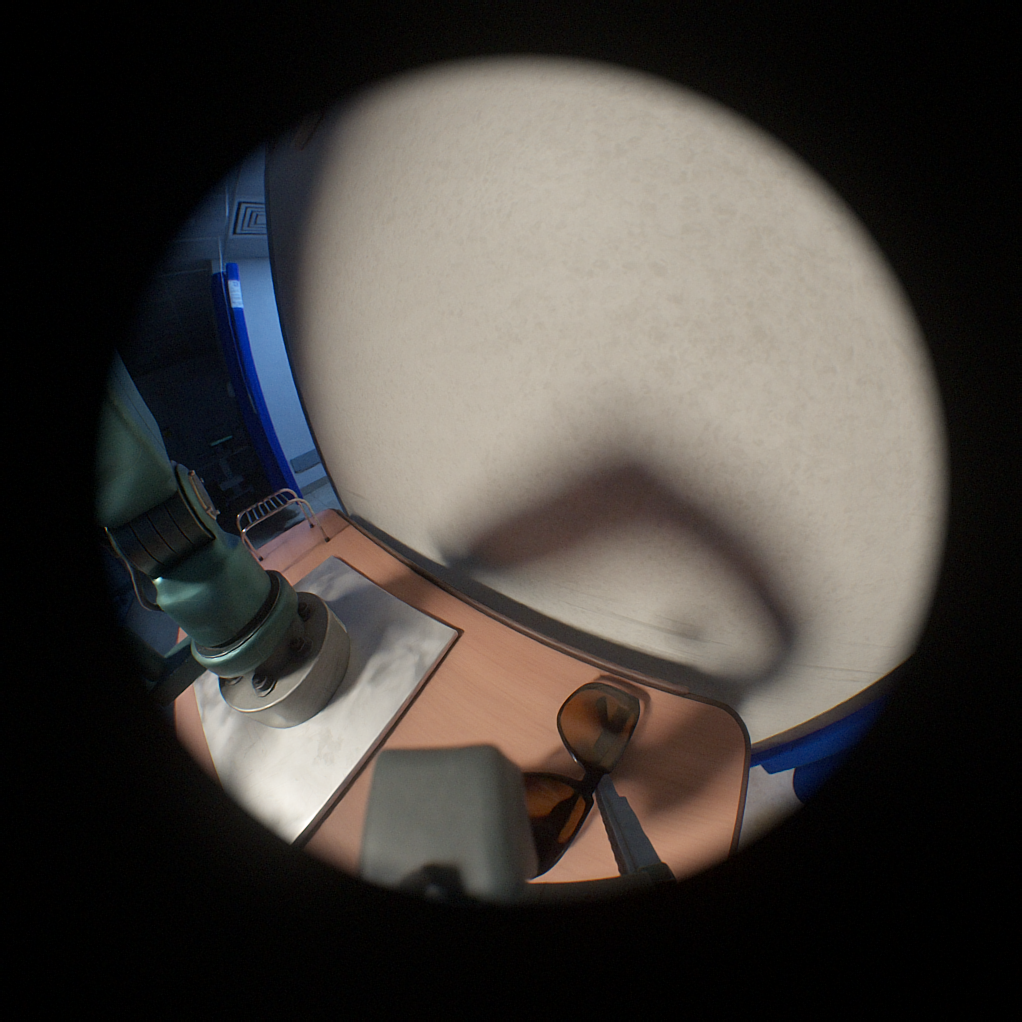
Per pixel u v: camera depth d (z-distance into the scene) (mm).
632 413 147
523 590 303
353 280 210
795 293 68
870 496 77
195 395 2525
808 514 107
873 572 84
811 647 129
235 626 112
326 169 144
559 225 110
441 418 236
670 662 231
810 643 129
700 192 67
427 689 187
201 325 1761
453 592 289
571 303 132
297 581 307
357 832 71
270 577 175
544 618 312
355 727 140
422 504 333
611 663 192
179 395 2259
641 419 145
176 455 2590
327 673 163
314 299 266
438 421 240
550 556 247
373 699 166
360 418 326
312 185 164
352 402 320
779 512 118
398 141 106
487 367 184
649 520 173
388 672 191
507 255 133
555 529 226
